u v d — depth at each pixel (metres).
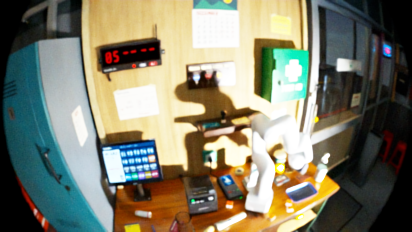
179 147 1.069
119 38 0.789
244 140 1.186
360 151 2.170
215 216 0.847
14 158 0.381
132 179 0.857
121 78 0.855
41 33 0.674
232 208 0.892
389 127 2.099
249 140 1.198
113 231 0.705
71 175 0.502
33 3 0.569
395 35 1.631
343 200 1.591
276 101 1.015
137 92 0.902
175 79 0.938
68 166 0.497
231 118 1.057
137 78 0.880
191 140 1.076
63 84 0.551
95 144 0.851
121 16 0.755
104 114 0.883
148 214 0.816
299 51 0.957
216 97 1.033
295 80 1.010
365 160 1.655
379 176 1.692
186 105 0.999
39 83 0.373
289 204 0.845
